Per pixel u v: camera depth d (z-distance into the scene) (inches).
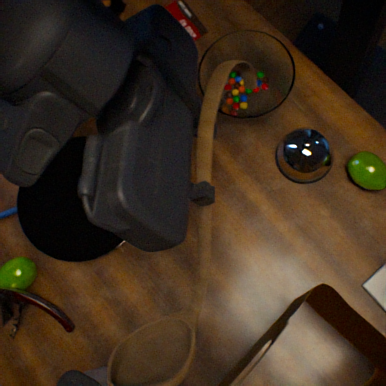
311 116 28.52
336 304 17.98
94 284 27.36
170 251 27.36
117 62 11.66
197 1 31.50
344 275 25.93
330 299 18.36
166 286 26.87
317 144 26.04
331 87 28.85
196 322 17.26
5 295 25.99
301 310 25.71
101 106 11.88
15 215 29.02
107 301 27.03
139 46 13.93
